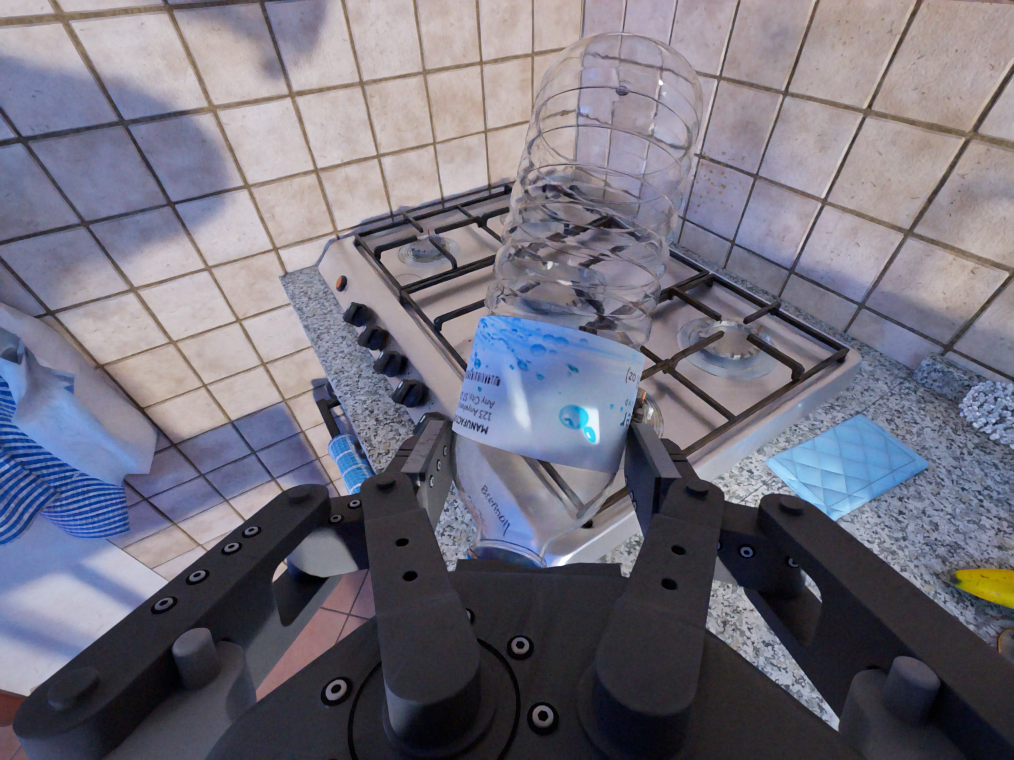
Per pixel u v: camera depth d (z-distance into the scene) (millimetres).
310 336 663
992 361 511
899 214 529
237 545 88
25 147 539
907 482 467
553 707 59
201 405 850
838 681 79
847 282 606
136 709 63
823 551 85
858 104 519
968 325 518
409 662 56
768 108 602
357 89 683
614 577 81
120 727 61
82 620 1010
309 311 706
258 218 714
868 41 491
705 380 538
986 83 431
